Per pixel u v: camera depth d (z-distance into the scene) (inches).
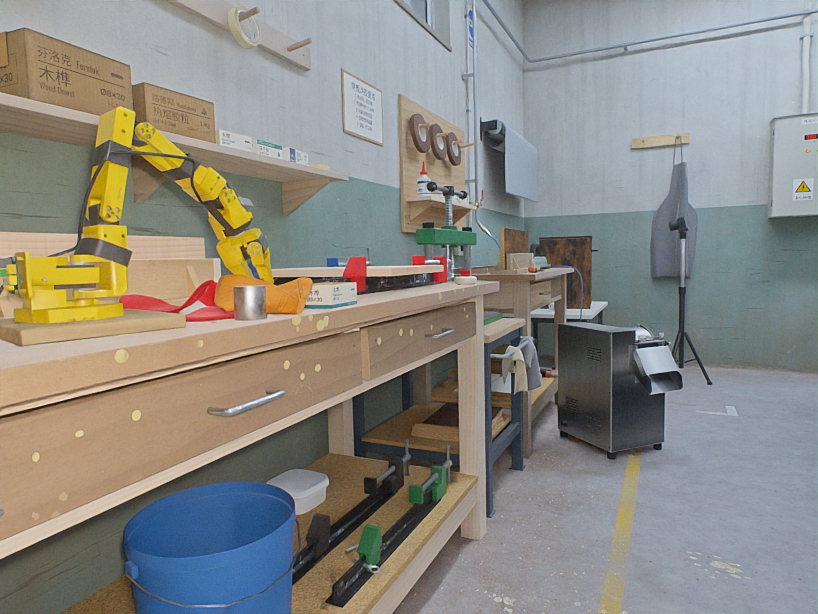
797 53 147.32
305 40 66.49
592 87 170.20
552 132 176.52
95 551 46.60
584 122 172.08
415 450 76.83
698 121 158.63
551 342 182.36
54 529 20.83
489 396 71.84
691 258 162.25
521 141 153.51
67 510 20.56
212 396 27.05
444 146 110.49
